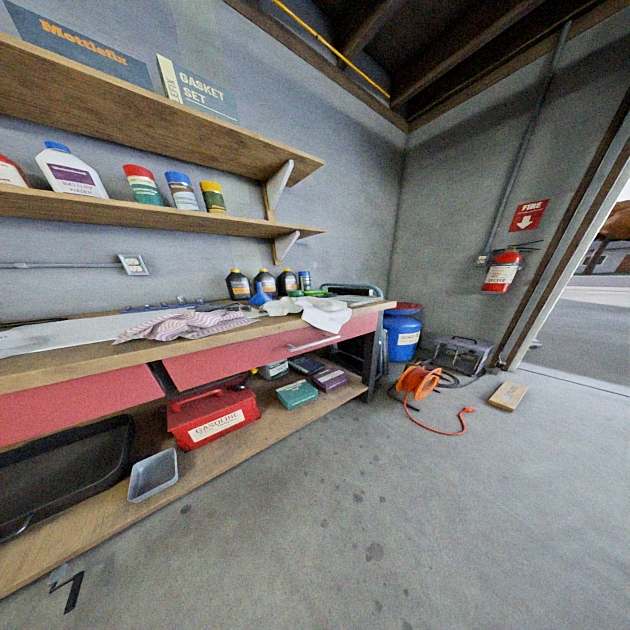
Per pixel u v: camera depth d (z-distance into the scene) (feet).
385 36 2.729
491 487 1.935
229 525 1.703
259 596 1.322
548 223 2.987
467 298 4.148
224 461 1.869
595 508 1.743
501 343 3.954
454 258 4.080
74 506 1.535
